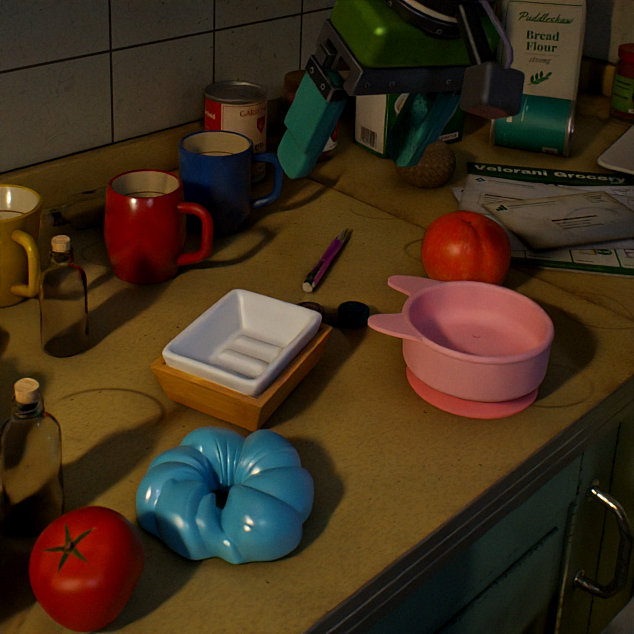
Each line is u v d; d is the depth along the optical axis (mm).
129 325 858
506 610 764
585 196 1135
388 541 623
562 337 859
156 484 621
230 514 603
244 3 1229
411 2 539
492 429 734
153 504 616
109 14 1092
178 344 749
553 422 744
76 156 1099
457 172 1214
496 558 725
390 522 639
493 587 738
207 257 983
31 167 1065
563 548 823
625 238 1040
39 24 1034
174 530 597
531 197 1132
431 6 531
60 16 1049
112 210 908
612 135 1358
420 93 638
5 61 1017
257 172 1165
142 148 1153
